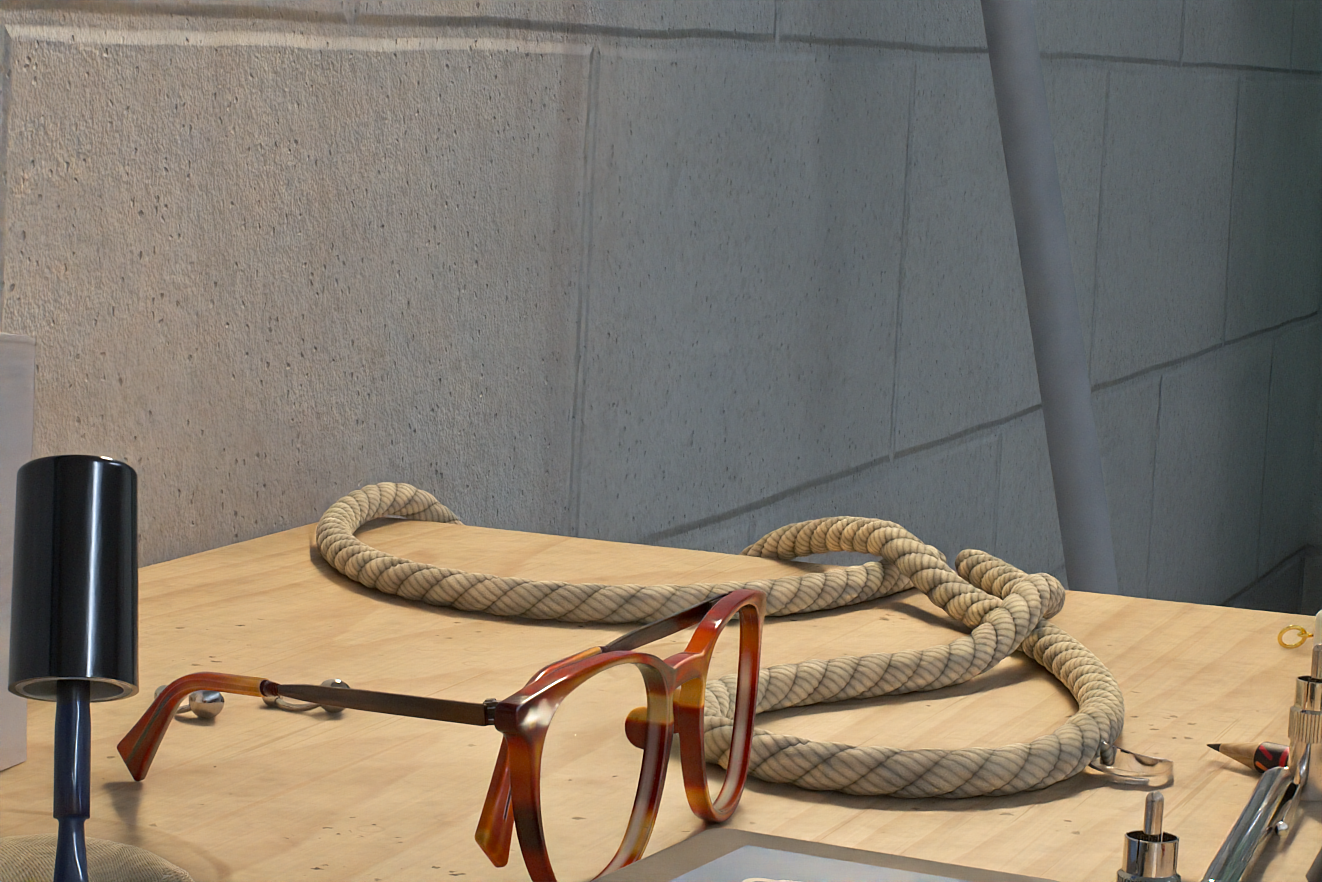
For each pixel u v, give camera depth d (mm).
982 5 1464
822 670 768
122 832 619
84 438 901
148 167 920
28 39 855
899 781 673
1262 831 633
